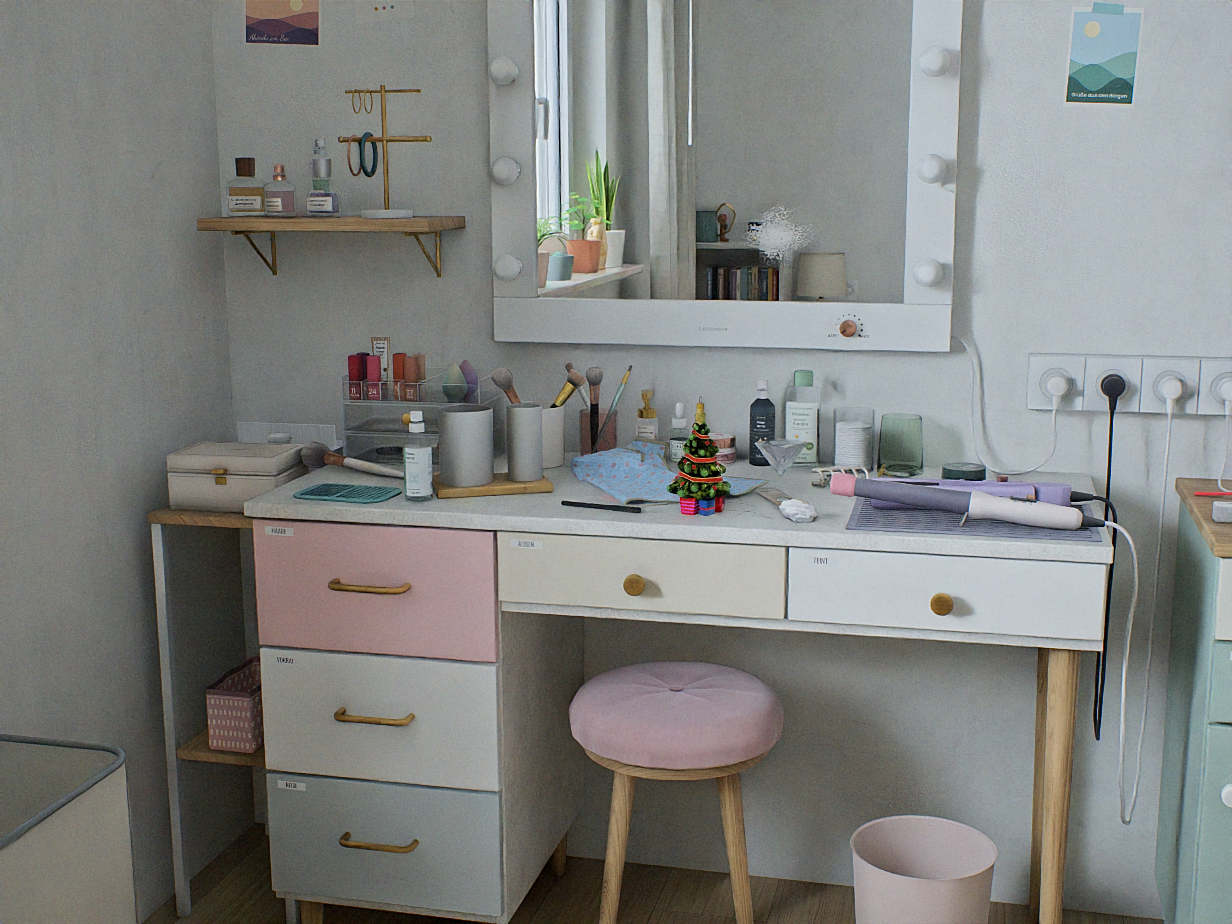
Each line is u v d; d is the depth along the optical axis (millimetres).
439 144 2545
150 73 2421
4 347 2088
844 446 2372
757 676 2587
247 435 2618
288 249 2647
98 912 1813
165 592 2412
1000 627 1967
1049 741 2028
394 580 2164
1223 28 2223
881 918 2159
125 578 2410
